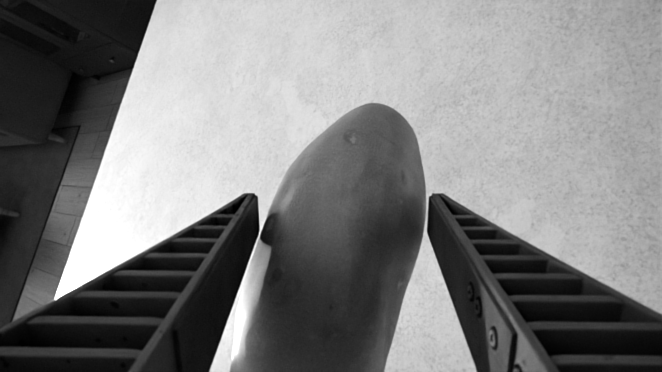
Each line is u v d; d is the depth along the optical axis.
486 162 0.498
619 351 0.090
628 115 0.426
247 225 0.158
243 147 0.768
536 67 0.495
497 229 0.139
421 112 0.569
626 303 0.098
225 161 0.787
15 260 3.340
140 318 0.094
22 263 3.244
